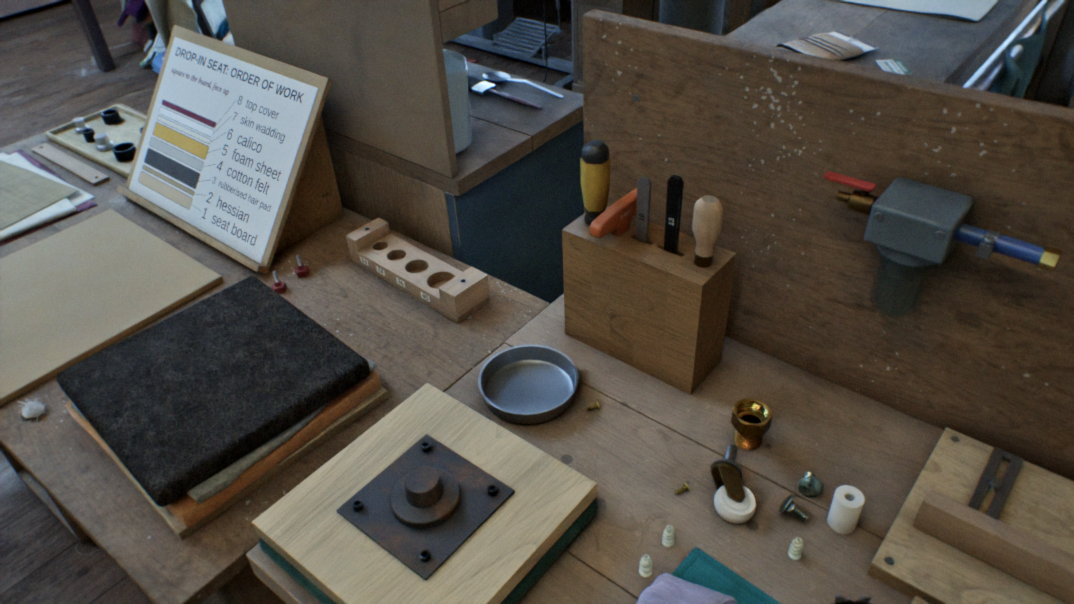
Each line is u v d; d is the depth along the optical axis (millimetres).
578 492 758
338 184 1486
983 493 762
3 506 1929
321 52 1306
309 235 1404
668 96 864
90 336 1191
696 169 889
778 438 859
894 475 814
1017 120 657
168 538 915
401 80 1210
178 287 1279
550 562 737
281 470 982
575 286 948
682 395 916
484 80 1553
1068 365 735
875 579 724
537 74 3838
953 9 1704
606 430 880
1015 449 814
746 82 796
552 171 1467
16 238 1438
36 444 1041
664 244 868
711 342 905
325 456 1000
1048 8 1069
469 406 918
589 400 917
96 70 4134
